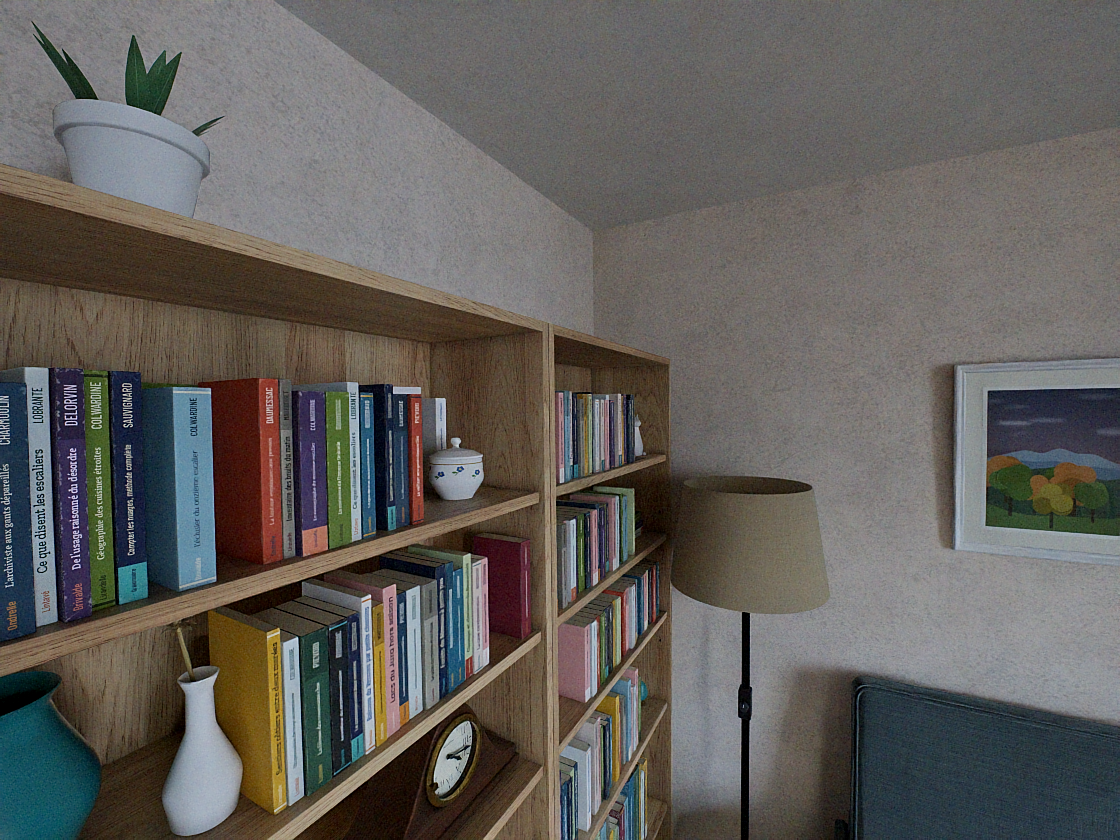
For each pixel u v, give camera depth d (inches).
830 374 56.25
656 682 64.49
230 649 20.55
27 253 16.46
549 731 35.95
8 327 19.46
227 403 20.06
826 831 57.27
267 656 19.17
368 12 30.97
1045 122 43.45
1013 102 40.59
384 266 37.62
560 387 60.48
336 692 21.52
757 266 59.87
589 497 49.91
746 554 46.01
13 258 16.94
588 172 52.97
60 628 13.36
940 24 32.20
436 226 42.62
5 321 19.38
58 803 15.64
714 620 63.35
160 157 17.38
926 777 47.35
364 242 35.98
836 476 56.17
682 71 36.99
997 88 38.79
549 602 36.00
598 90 39.18
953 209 50.26
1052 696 47.12
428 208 41.76
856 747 51.22
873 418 54.25
